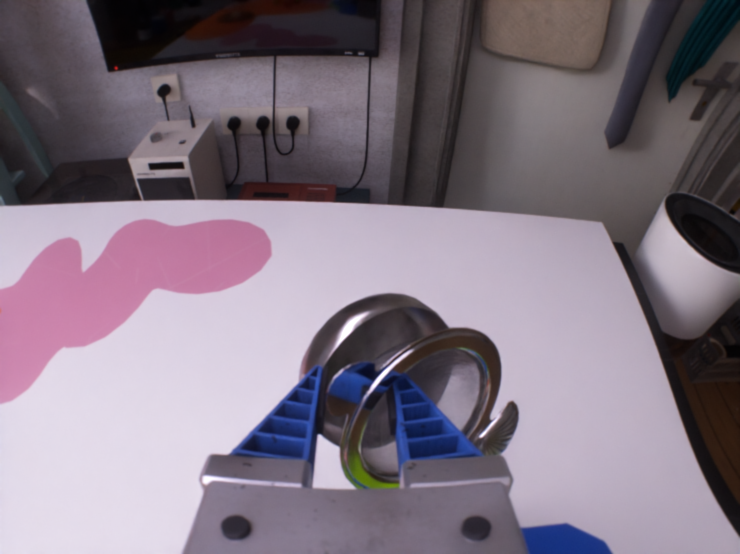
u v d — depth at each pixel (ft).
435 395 0.675
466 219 2.357
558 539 1.222
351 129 3.814
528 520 1.282
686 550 1.167
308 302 1.925
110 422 1.461
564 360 1.748
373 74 3.396
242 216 2.310
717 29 2.806
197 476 1.362
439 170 4.026
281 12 2.743
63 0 2.770
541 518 1.283
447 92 3.419
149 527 1.204
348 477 0.482
